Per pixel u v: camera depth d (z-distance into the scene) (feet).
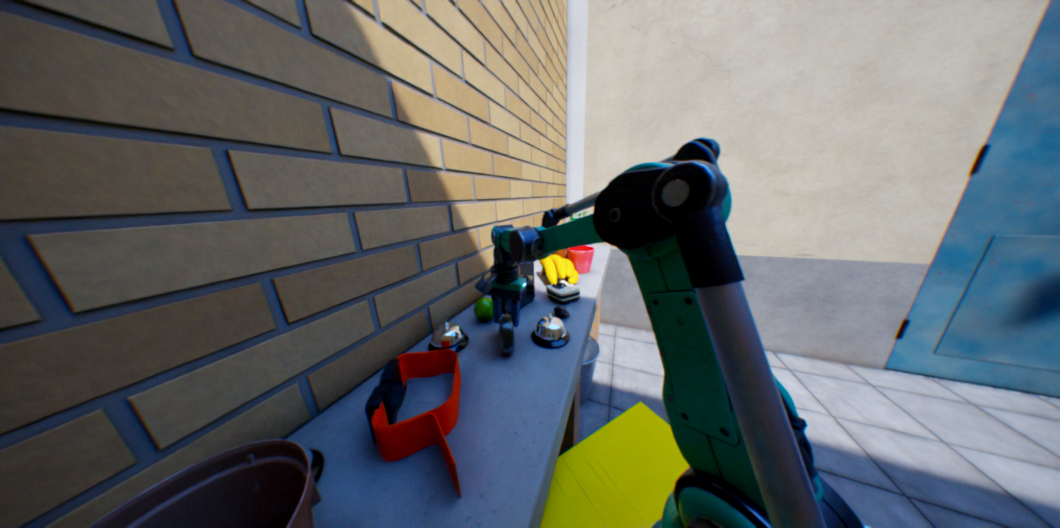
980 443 2.861
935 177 3.291
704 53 3.901
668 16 3.960
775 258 4.220
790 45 3.508
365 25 1.197
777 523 0.272
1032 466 2.613
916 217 3.452
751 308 4.561
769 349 4.618
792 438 0.264
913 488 2.470
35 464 0.576
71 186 0.591
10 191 0.533
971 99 3.021
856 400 3.497
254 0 0.850
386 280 1.405
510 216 2.872
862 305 3.925
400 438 0.885
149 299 0.705
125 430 0.684
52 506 0.597
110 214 0.639
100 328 0.638
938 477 2.552
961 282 3.453
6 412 0.545
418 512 0.751
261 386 0.936
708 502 0.428
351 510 0.763
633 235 0.435
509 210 2.839
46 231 0.573
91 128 0.612
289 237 0.983
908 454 2.778
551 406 1.109
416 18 1.467
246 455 0.597
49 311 0.582
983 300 3.409
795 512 0.257
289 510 0.623
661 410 3.470
